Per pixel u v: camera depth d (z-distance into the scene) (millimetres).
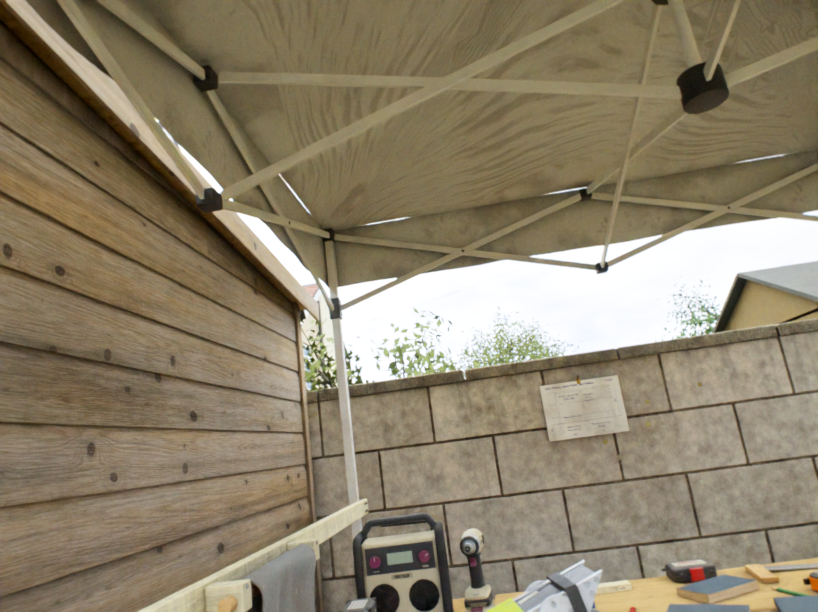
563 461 2056
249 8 1101
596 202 2051
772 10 1512
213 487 1378
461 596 1994
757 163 2005
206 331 1471
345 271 2115
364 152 1782
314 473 2165
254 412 1703
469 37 1549
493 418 2125
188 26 1090
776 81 1727
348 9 1208
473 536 1516
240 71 1243
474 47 1587
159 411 1195
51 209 959
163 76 1035
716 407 2030
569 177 1998
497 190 2028
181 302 1362
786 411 1994
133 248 1192
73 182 1028
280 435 1903
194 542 1255
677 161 1973
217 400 1472
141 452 1109
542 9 1495
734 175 2006
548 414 2087
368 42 1331
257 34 1166
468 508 2061
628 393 2083
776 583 1461
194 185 1057
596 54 1588
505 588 1981
